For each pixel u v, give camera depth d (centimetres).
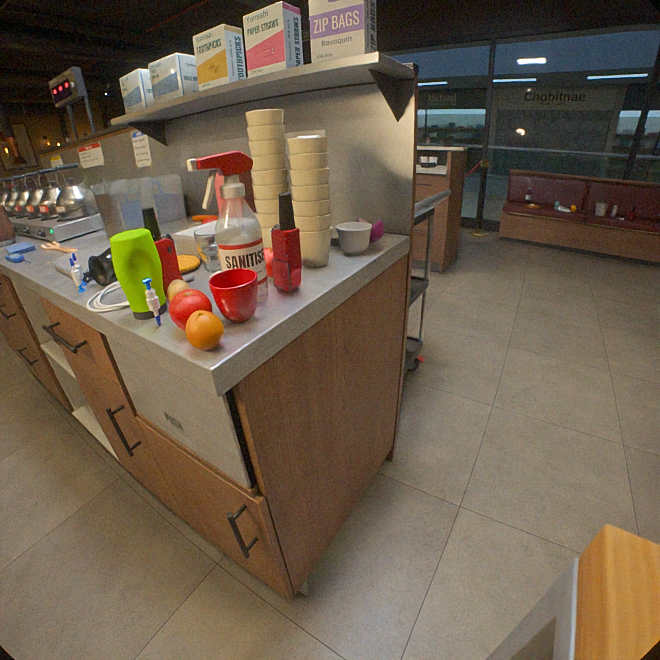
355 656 75.3
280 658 75.4
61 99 147.0
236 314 47.9
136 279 49.3
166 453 74.9
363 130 82.6
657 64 277.0
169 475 83.4
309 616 84.3
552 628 15.2
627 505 103.6
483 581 89.0
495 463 127.1
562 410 148.6
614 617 10.3
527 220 372.7
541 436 136.4
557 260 336.1
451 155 257.4
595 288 270.2
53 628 79.8
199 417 54.3
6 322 161.7
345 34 62.0
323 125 87.6
